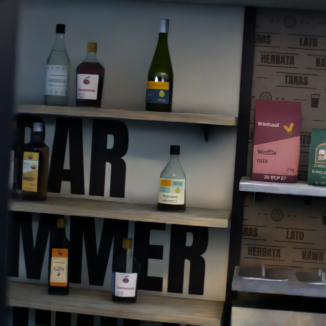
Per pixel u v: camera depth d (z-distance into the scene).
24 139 2.677
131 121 2.624
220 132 2.586
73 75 2.640
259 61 2.554
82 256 2.676
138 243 2.647
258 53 2.553
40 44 2.649
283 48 2.541
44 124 2.665
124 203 2.605
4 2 0.104
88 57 2.629
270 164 2.404
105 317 2.679
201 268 2.624
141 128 2.621
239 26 2.556
